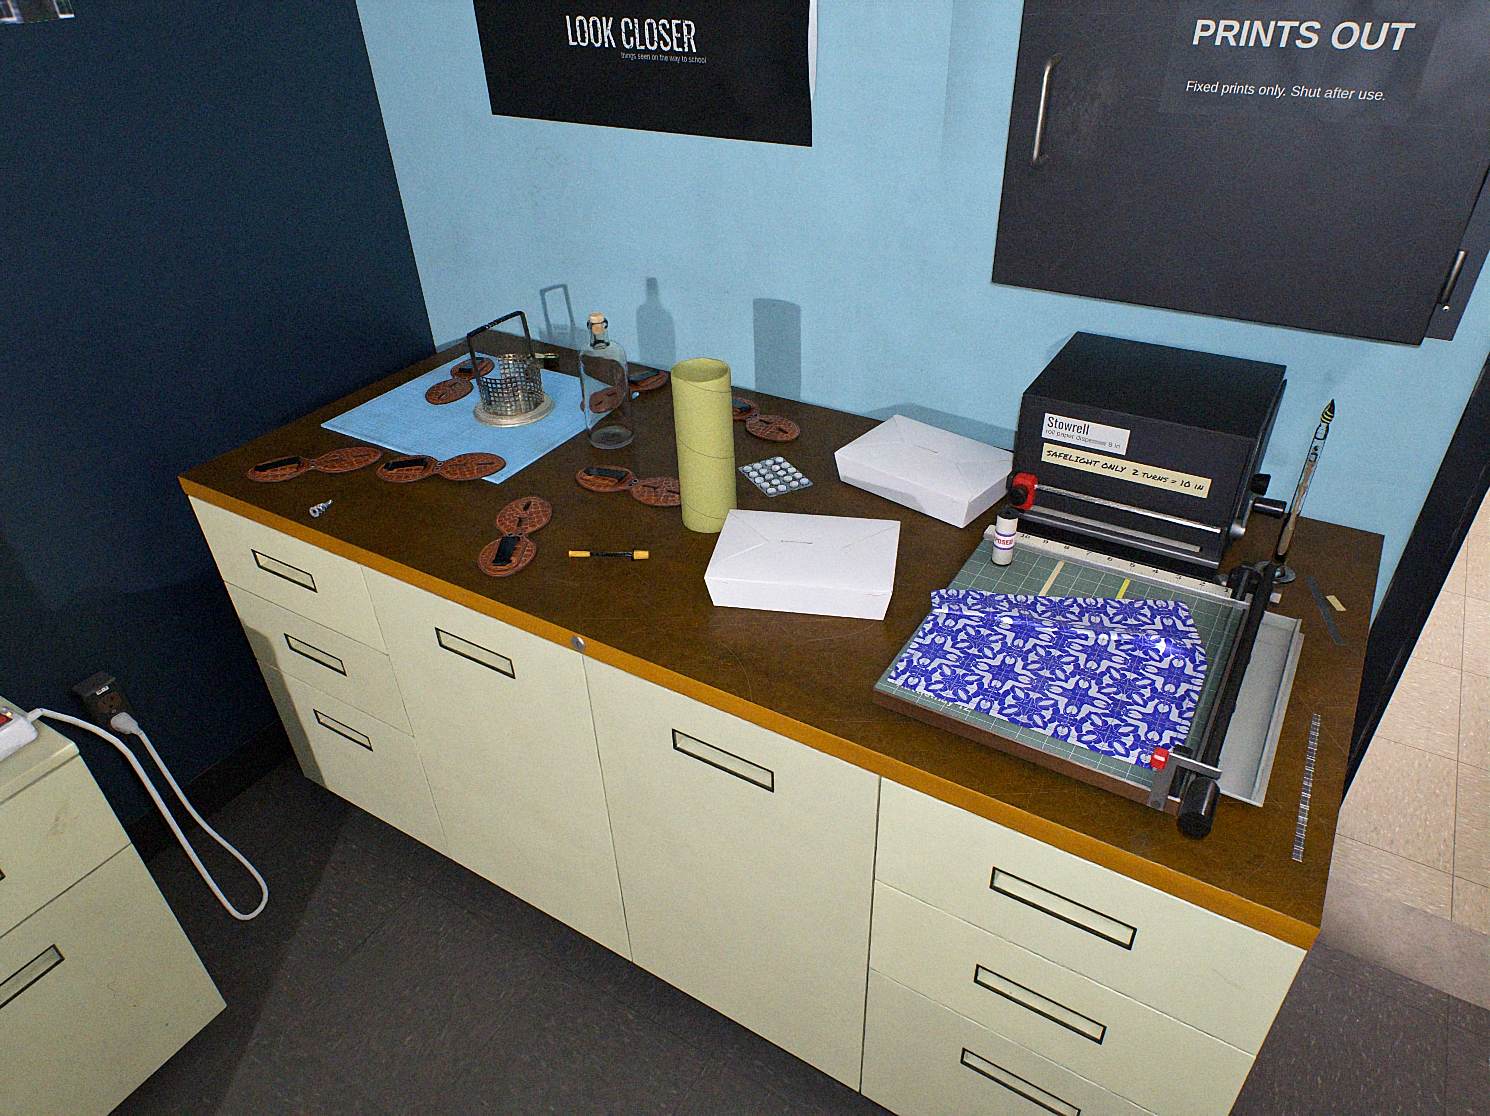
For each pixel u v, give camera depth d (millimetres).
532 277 1795
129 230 1482
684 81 1433
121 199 1462
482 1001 1557
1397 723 1991
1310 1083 1416
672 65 1431
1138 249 1101
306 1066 1482
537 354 1742
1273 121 977
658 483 1387
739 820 1146
